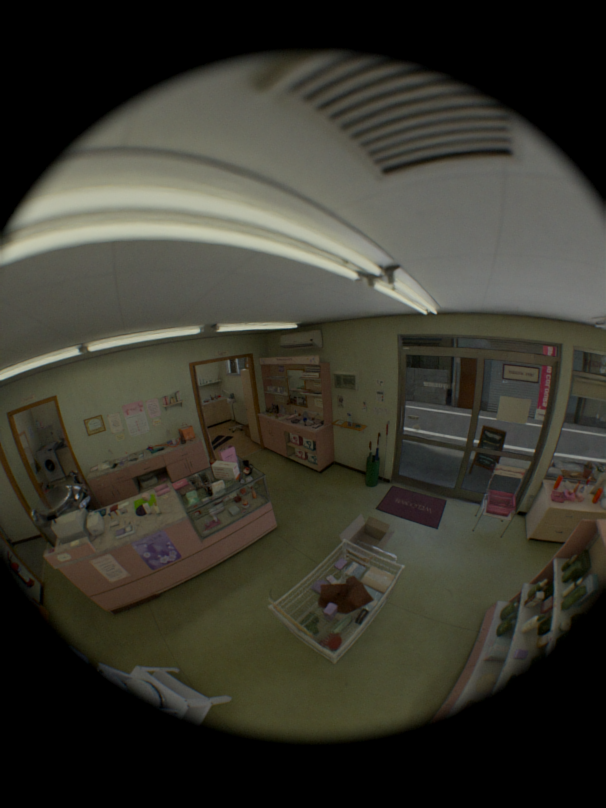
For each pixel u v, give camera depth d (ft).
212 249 1.564
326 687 1.390
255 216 0.939
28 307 0.627
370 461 9.374
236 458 7.313
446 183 0.655
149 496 4.862
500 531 4.874
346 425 10.287
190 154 0.405
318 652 2.369
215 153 0.458
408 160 0.548
